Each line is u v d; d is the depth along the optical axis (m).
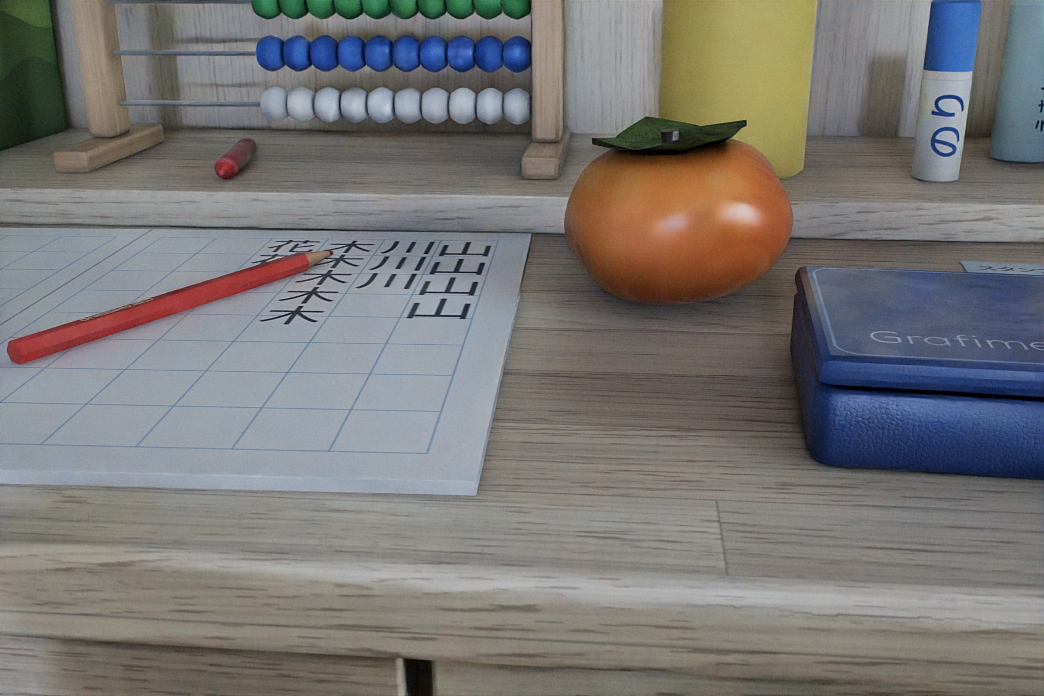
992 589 0.237
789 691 0.263
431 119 0.605
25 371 0.352
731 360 0.369
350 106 0.603
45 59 0.704
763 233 0.398
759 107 0.545
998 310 0.318
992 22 0.664
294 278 0.450
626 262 0.398
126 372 0.350
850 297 0.330
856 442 0.287
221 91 0.726
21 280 0.450
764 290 0.445
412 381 0.342
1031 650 0.236
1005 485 0.282
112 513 0.271
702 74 0.546
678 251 0.392
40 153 0.649
